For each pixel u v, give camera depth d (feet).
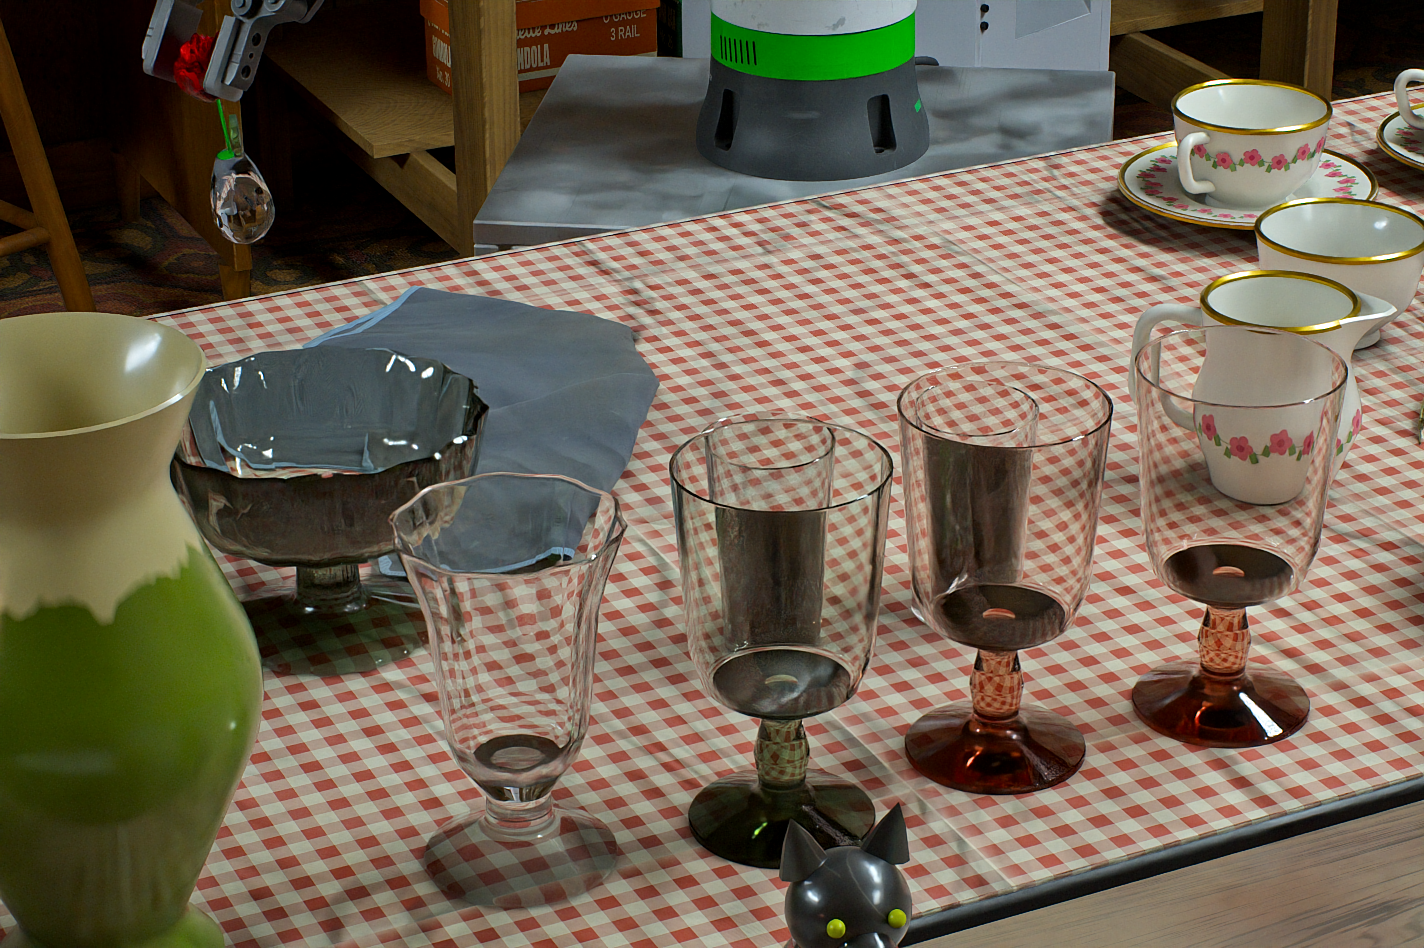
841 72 6.981
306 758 4.326
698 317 5.680
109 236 12.877
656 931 3.943
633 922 3.962
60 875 3.656
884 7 6.969
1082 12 10.183
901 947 3.966
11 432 3.705
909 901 3.436
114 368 3.715
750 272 5.867
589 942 3.923
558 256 5.948
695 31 10.653
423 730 4.389
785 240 6.007
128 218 13.018
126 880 3.684
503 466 5.057
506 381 5.371
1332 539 4.875
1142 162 6.186
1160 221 6.073
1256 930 3.930
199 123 11.772
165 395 3.669
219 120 11.534
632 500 5.023
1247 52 14.801
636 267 5.895
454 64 10.770
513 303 5.666
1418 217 5.532
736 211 6.141
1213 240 5.982
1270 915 3.959
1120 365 5.470
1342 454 4.956
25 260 12.655
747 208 6.156
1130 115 14.040
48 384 3.720
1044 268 5.868
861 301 5.737
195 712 3.603
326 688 4.497
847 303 5.730
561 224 6.830
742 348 5.554
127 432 3.467
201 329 5.657
